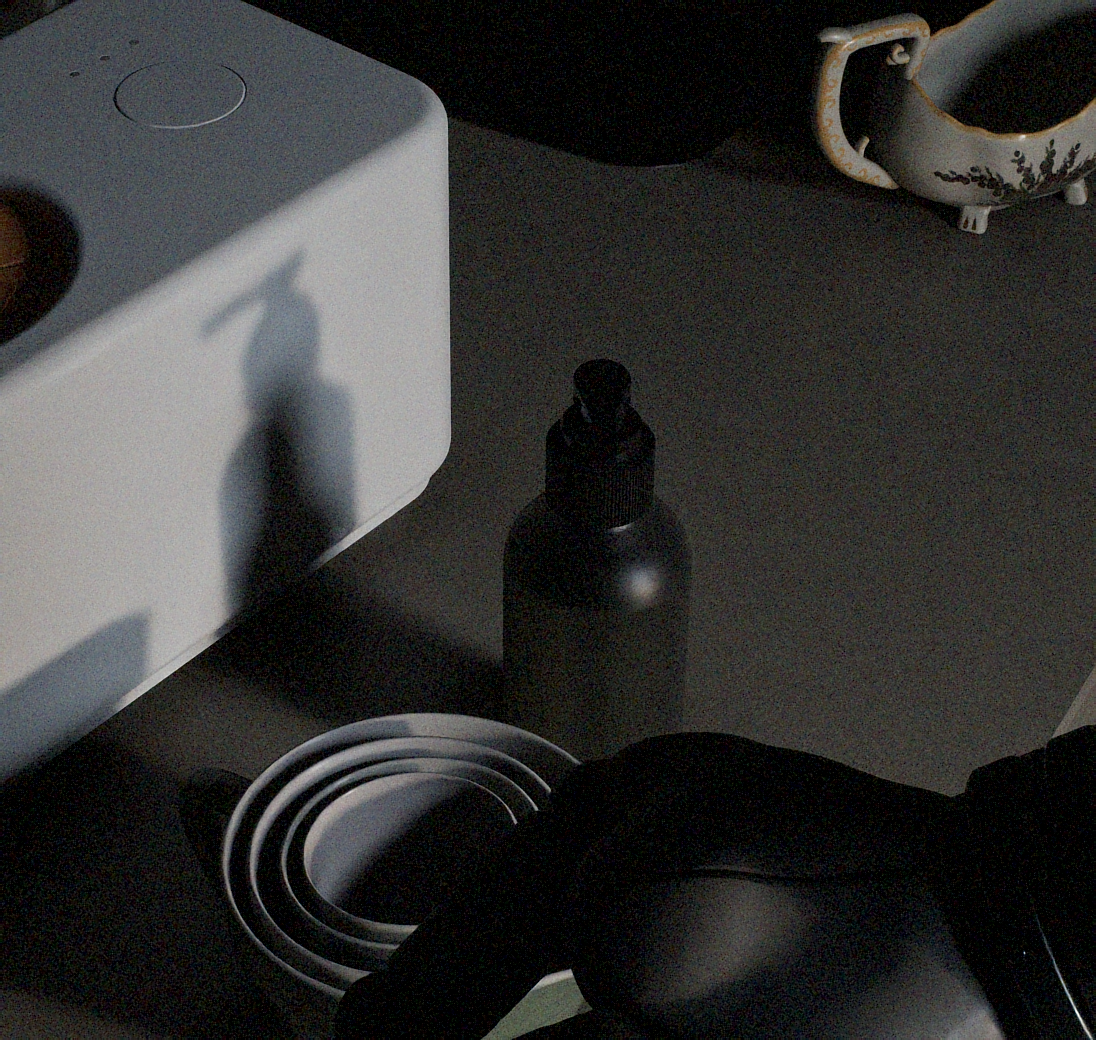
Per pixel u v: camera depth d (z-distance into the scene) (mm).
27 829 816
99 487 779
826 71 1003
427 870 755
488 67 1525
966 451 952
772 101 1120
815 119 1015
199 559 828
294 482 849
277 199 803
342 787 743
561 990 696
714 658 874
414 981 536
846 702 859
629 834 493
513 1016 692
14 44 869
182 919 790
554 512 765
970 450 953
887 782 507
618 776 521
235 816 731
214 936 786
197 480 812
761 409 969
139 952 781
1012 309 1015
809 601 894
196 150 823
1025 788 490
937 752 843
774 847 488
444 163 846
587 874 489
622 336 1000
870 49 1152
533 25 1560
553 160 1086
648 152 1089
